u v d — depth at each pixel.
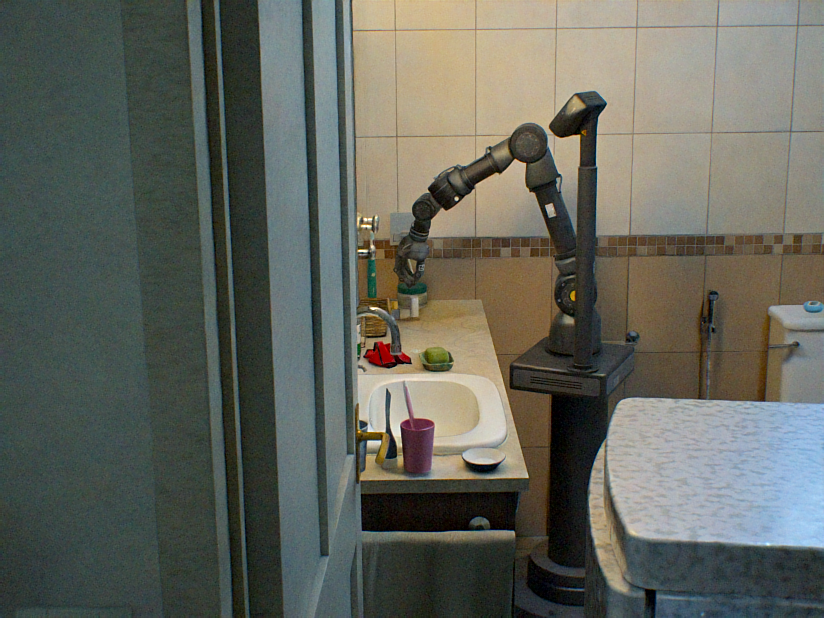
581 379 3.331
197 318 1.108
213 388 1.165
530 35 3.737
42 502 1.166
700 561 1.924
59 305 1.117
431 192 3.463
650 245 3.906
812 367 3.791
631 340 3.986
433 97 3.783
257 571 1.354
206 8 1.127
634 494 2.102
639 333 3.980
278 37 1.414
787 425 2.430
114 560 1.182
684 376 4.019
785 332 3.783
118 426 1.147
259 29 1.205
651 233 3.896
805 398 3.817
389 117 3.797
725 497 2.084
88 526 1.173
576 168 3.842
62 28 1.055
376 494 2.495
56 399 1.140
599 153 3.830
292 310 1.528
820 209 3.880
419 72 3.763
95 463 1.156
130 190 1.091
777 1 3.717
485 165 3.418
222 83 1.169
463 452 2.601
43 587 1.189
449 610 2.475
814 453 2.279
